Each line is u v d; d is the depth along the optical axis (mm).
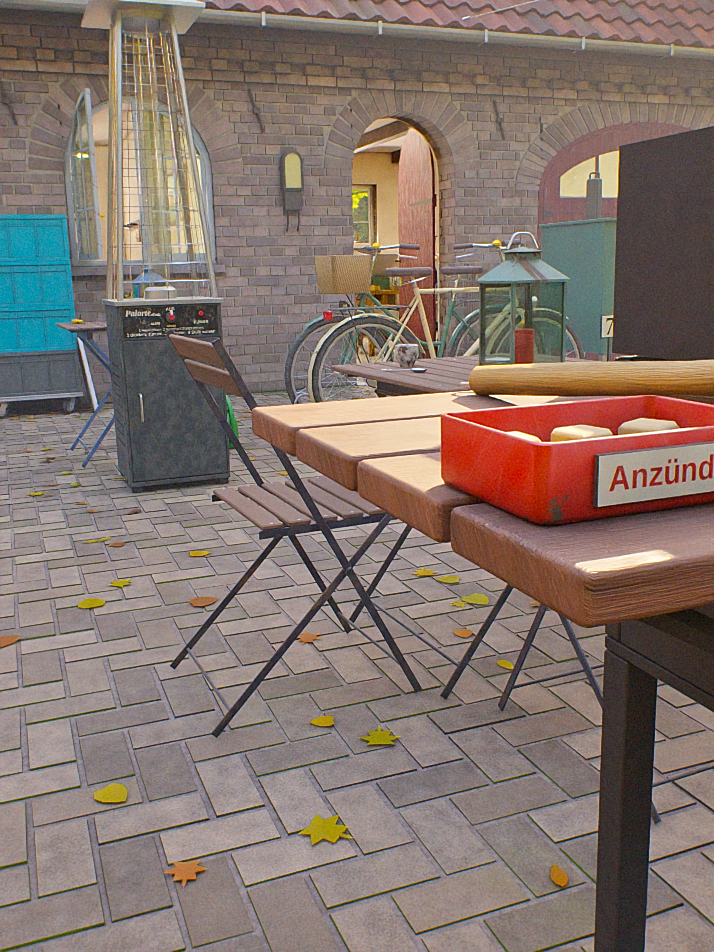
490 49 7335
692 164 742
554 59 7557
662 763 1807
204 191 7122
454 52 7230
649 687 909
